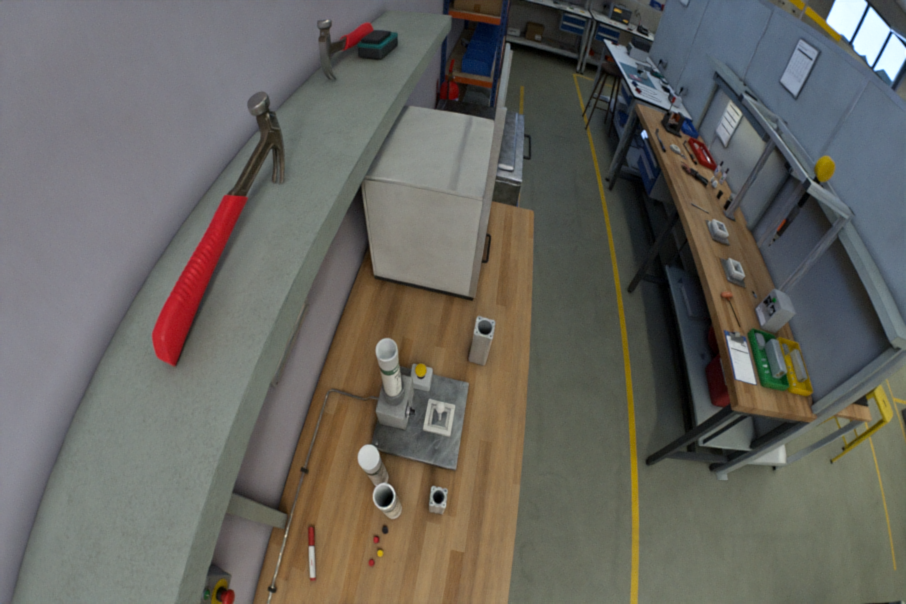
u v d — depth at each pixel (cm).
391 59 77.1
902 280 68.7
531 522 168.7
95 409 27.3
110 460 25.0
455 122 118.4
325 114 60.6
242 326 35.4
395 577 81.9
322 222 44.7
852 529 146.1
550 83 466.7
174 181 40.4
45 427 22.1
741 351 128.3
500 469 100.1
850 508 155.8
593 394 210.5
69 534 19.7
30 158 17.5
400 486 95.4
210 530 26.1
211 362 32.7
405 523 90.0
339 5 74.9
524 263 144.3
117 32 23.7
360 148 54.4
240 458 31.4
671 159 212.8
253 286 38.4
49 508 20.1
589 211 306.9
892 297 73.5
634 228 301.6
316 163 51.8
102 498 22.8
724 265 156.8
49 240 21.7
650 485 179.6
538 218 294.0
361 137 56.3
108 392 28.7
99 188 27.6
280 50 57.9
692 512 169.6
